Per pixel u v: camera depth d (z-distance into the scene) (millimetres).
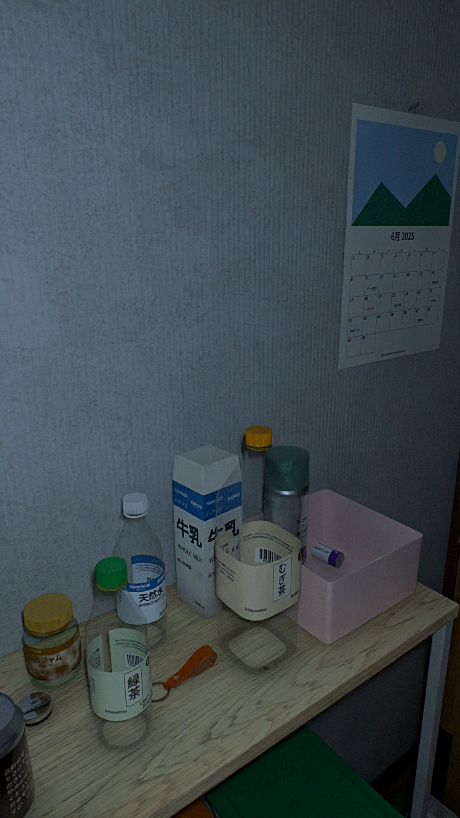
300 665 719
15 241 630
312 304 930
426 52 949
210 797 990
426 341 1133
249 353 874
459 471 1322
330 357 987
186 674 693
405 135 954
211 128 742
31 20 587
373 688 1360
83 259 681
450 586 1405
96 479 764
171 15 674
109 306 716
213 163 756
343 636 770
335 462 1065
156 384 785
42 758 595
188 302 785
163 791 559
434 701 878
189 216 754
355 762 1394
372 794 993
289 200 849
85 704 662
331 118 860
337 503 964
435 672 866
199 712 650
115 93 657
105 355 728
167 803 549
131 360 753
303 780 1013
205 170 752
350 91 870
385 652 740
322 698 670
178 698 670
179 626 792
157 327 765
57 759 594
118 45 646
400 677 1430
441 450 1286
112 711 582
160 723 636
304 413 981
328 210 901
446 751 1364
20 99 599
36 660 668
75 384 713
